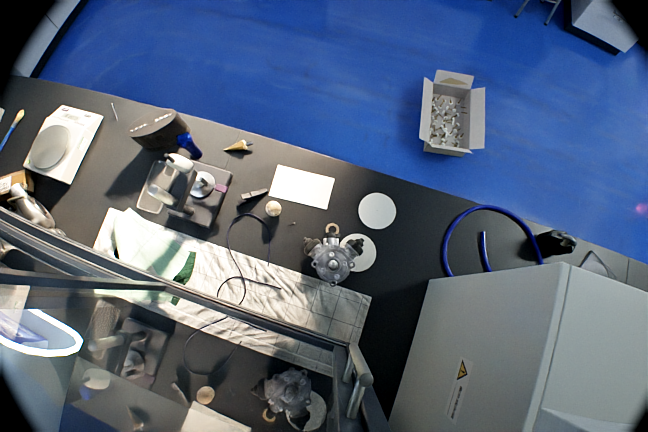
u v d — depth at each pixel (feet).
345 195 3.102
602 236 5.869
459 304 2.056
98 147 3.202
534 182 6.075
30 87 3.380
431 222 3.053
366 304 2.900
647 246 5.831
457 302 2.100
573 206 5.985
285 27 6.751
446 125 6.289
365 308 2.893
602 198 6.023
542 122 6.336
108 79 6.523
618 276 2.951
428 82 6.009
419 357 2.477
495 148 6.207
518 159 6.166
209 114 6.328
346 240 3.014
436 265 2.973
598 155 6.209
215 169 3.039
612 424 0.544
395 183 3.127
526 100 6.433
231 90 6.435
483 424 1.310
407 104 6.380
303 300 2.905
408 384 2.508
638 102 6.510
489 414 1.297
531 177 6.094
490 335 1.538
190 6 6.902
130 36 6.753
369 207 3.076
